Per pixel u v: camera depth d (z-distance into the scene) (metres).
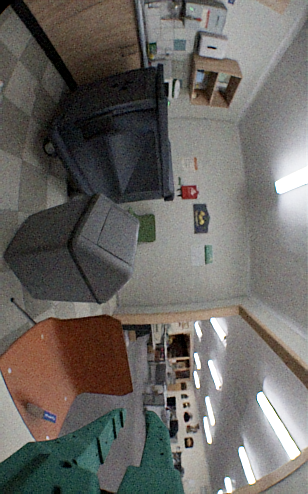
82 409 1.108
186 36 0.888
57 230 0.575
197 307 2.461
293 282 1.419
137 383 3.475
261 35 0.616
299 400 0.996
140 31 0.565
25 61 0.310
